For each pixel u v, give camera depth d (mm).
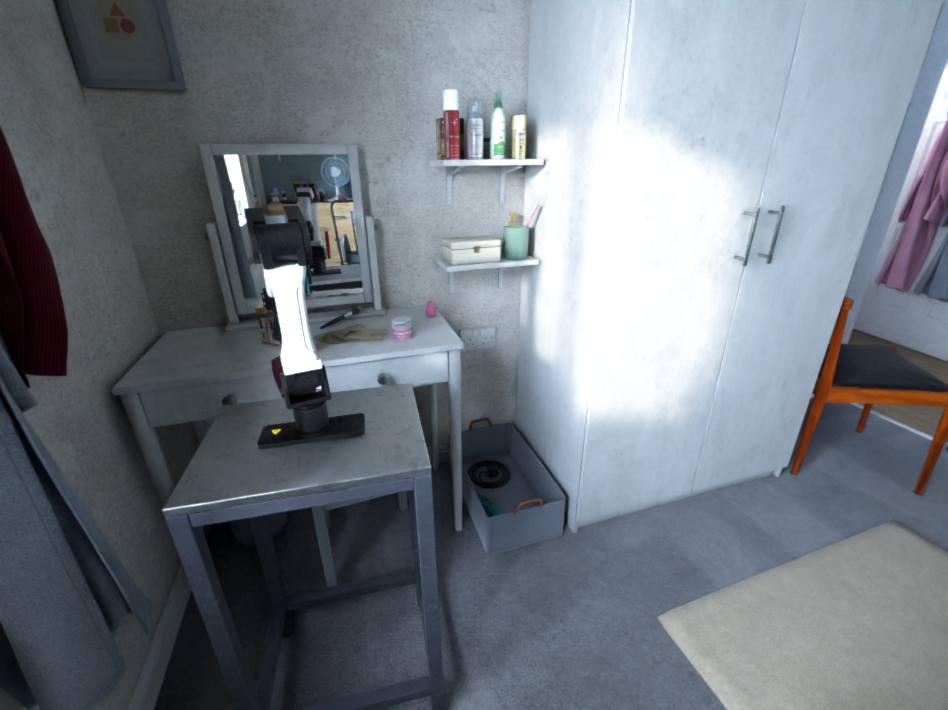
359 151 1412
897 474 1847
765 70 1107
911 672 1124
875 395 1659
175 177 1290
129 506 1116
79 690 658
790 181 1262
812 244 1380
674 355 1376
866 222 1417
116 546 1037
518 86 1486
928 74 1848
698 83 1065
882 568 1411
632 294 1239
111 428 1081
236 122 1286
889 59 1209
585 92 1166
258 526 1073
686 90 1062
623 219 1141
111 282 1172
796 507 1678
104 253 1156
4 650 672
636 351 1322
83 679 661
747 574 1408
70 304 983
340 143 1387
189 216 1336
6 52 883
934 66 1842
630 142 1068
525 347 1783
